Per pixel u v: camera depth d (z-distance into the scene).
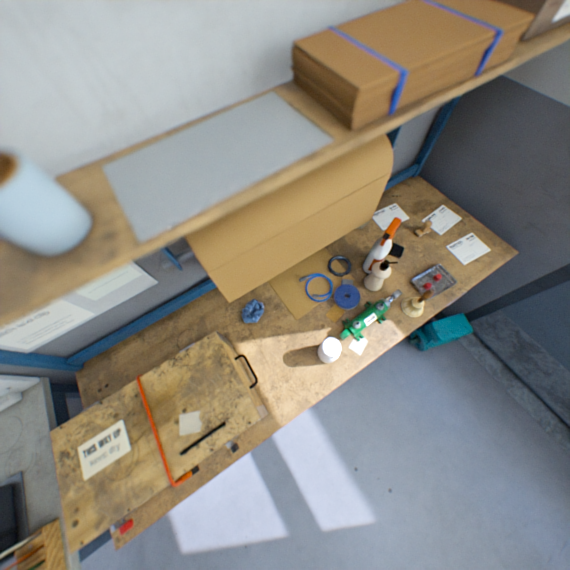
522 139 0.863
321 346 0.763
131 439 0.611
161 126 0.474
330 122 0.426
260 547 1.289
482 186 1.054
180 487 0.711
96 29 0.341
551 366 1.338
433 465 1.401
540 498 1.315
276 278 0.992
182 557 1.288
